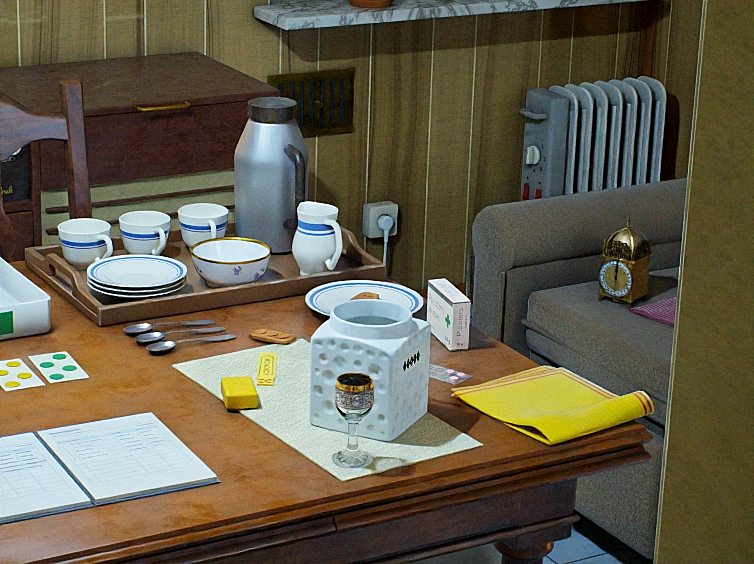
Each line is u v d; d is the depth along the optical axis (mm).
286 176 2874
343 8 4474
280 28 4526
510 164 4996
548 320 3715
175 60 4301
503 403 2381
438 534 2300
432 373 2484
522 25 4882
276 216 2891
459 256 5002
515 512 2353
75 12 4249
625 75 5103
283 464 2201
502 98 4919
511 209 3768
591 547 3725
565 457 2280
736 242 621
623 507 3497
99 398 2371
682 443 661
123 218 2878
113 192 3952
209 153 4026
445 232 4955
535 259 3775
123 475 2143
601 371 3572
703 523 657
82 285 2670
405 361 2263
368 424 2268
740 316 625
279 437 2269
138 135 3928
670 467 669
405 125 4791
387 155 4790
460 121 4873
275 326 2637
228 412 2342
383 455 2229
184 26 4396
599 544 3739
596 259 3861
